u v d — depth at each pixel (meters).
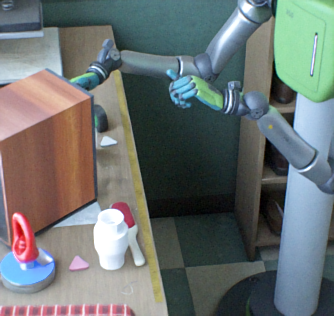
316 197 2.780
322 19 2.369
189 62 2.791
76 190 2.286
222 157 3.592
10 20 2.689
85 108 2.177
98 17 3.158
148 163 3.558
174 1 3.164
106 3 3.132
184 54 3.293
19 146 2.071
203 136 3.519
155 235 3.637
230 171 3.638
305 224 2.845
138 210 2.342
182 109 3.432
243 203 3.542
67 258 2.194
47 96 2.171
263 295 3.174
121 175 2.463
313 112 2.609
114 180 2.445
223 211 3.753
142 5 3.155
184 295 3.368
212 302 3.340
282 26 2.525
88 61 2.954
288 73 2.561
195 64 2.813
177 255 3.544
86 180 2.297
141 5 3.155
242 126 3.456
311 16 2.395
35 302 2.074
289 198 2.841
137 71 2.716
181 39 3.256
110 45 2.577
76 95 2.176
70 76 2.877
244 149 3.450
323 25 2.372
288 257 2.954
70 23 3.157
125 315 1.964
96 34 3.102
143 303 2.076
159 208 3.695
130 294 2.098
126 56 2.680
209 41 3.277
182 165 3.587
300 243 2.895
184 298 3.355
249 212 3.442
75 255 2.203
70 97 2.169
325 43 2.394
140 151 3.518
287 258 2.961
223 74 3.367
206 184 3.660
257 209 3.363
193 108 3.436
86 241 2.245
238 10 2.676
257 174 3.267
